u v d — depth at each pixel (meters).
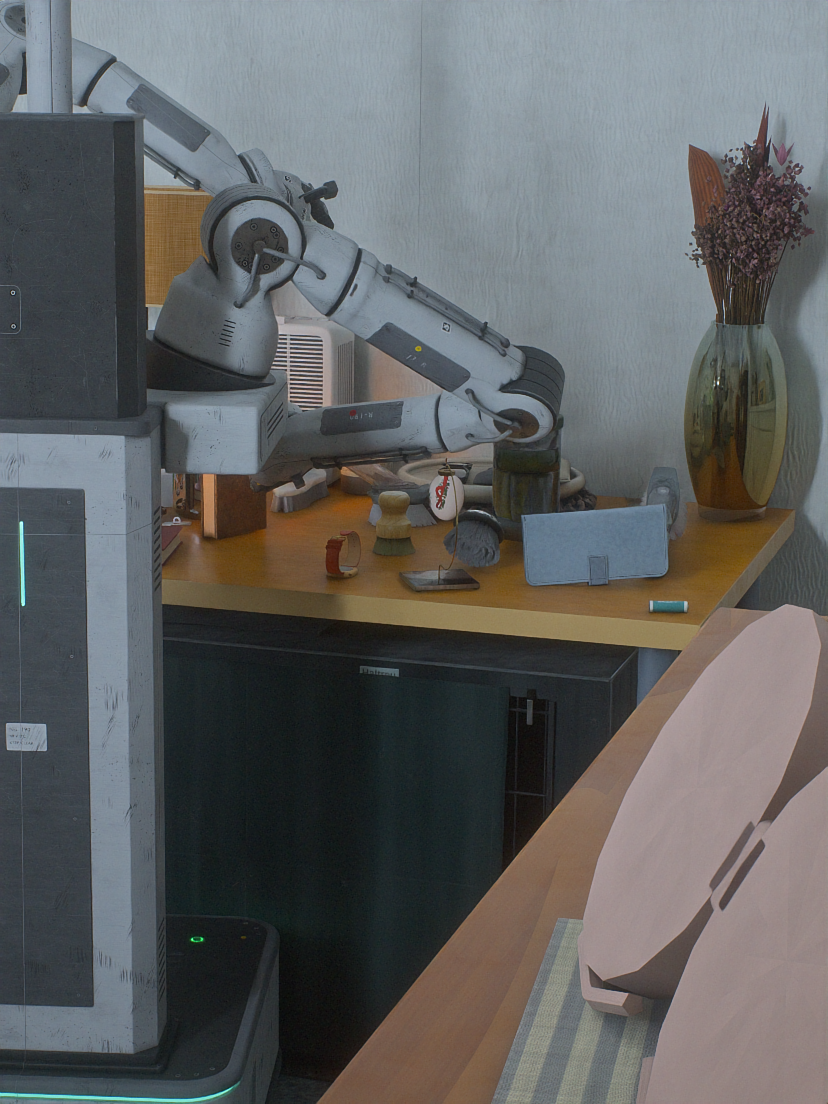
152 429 2.551
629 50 3.580
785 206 3.433
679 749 0.733
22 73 3.024
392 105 3.715
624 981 0.676
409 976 3.166
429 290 2.810
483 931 0.762
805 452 3.620
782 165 3.543
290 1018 3.233
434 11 3.663
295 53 3.747
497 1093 0.635
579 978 0.715
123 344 2.530
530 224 3.683
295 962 3.211
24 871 2.641
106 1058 2.683
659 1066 0.605
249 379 2.743
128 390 2.545
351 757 3.128
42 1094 2.654
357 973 3.184
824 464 3.614
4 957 2.664
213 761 3.192
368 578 3.095
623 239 3.642
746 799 0.652
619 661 3.086
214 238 2.703
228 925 3.133
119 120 2.472
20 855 2.637
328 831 3.161
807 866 0.585
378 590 3.026
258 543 3.306
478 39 3.650
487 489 3.468
